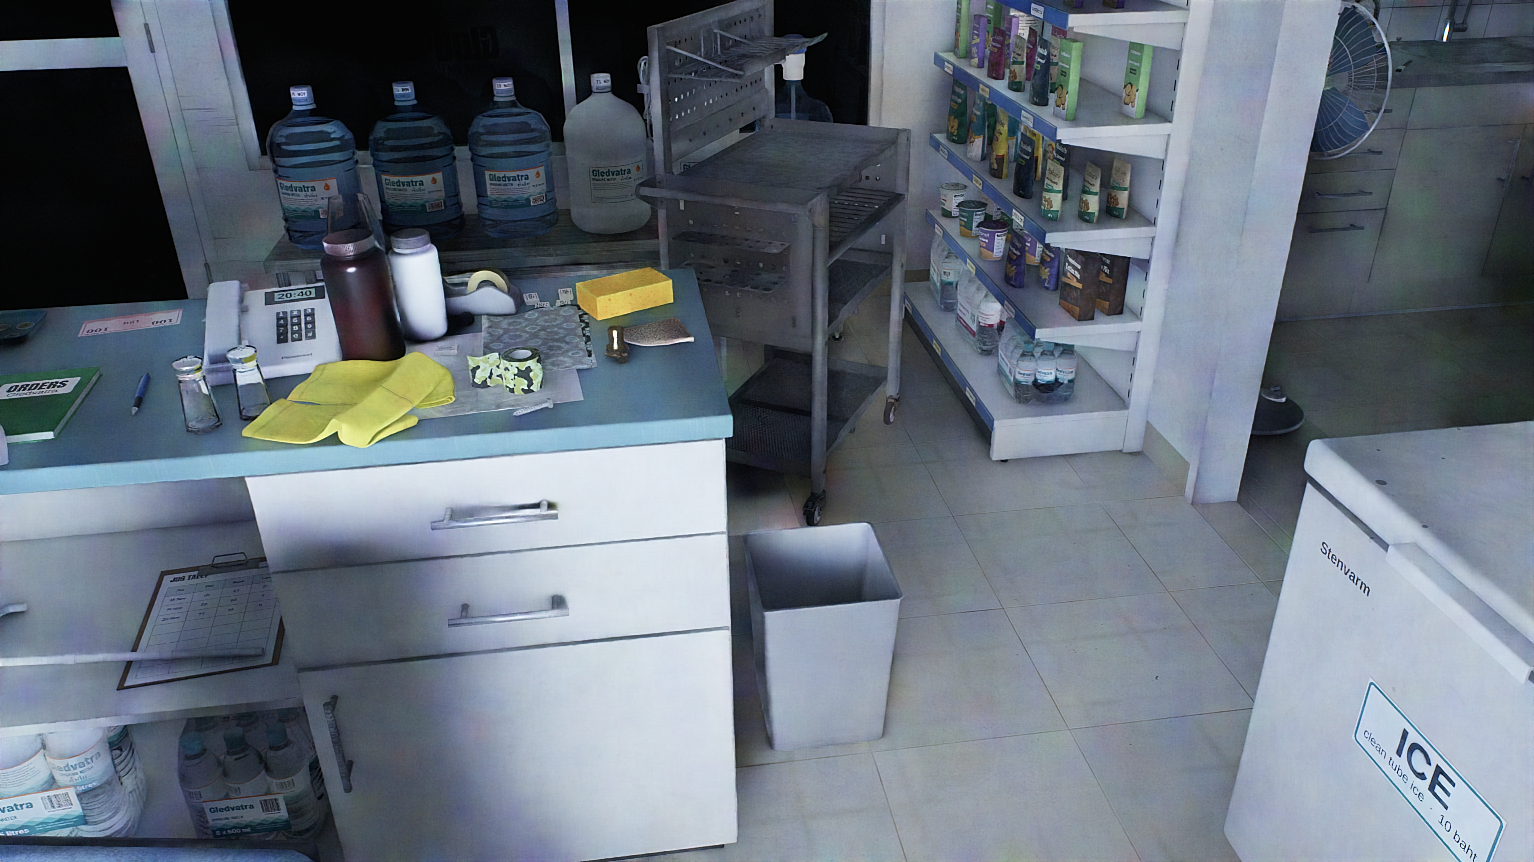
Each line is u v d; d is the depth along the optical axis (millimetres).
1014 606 2643
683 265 2746
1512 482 1524
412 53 3813
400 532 1565
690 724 1796
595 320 1861
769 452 3027
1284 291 4076
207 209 3894
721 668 1754
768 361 3514
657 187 2721
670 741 1806
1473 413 3471
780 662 2116
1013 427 3189
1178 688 2385
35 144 3729
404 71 3835
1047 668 2447
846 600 2375
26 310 1934
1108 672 2433
